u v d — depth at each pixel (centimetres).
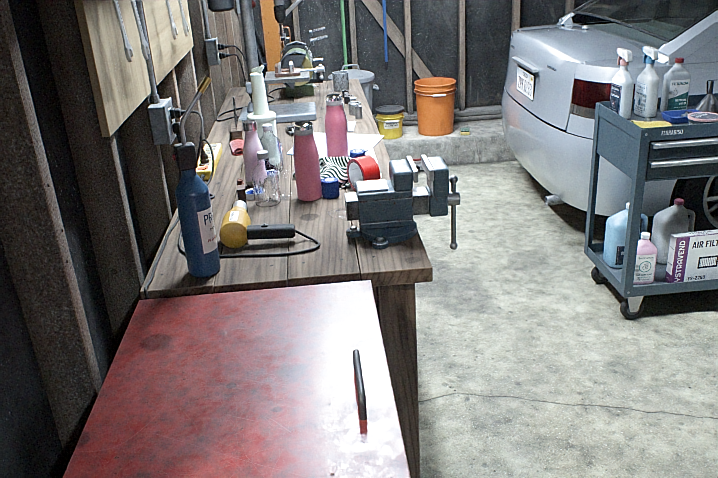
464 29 515.5
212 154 216.3
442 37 525.1
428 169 165.8
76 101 147.0
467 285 337.3
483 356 281.8
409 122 536.4
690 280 298.1
